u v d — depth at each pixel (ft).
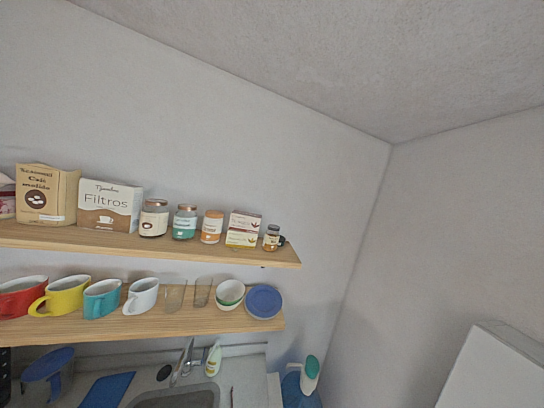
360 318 2.591
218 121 1.884
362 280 2.709
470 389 1.084
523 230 1.246
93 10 1.413
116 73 1.561
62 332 1.305
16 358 1.803
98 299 1.413
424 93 1.439
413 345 1.803
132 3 1.256
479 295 1.399
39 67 1.416
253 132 2.016
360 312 2.615
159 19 1.341
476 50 1.007
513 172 1.352
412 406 1.701
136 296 1.544
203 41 1.460
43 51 1.404
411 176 2.231
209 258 1.479
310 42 1.220
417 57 1.138
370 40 1.101
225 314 1.845
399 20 0.949
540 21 0.812
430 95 1.445
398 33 1.018
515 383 0.928
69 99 1.508
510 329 1.165
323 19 1.042
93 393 1.817
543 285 1.120
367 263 2.678
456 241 1.622
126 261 1.912
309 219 2.498
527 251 1.210
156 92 1.674
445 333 1.564
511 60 1.015
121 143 1.678
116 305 1.588
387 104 1.701
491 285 1.345
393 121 1.981
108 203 1.425
